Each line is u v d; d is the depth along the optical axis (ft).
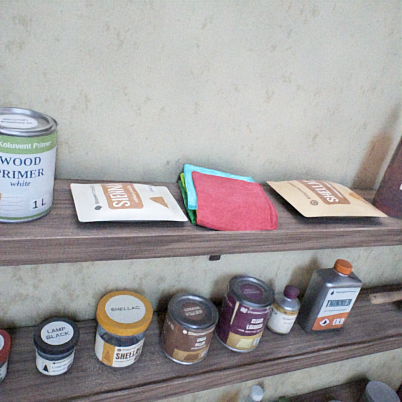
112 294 2.650
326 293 3.111
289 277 3.593
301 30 2.482
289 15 2.404
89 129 2.270
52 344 2.333
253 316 2.798
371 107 3.004
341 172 3.211
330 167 3.137
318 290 3.152
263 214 2.290
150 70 2.243
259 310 2.782
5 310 2.624
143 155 2.475
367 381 5.115
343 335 3.368
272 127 2.745
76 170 2.355
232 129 2.631
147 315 2.550
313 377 4.637
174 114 2.424
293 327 3.316
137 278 2.923
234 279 2.977
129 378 2.537
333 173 3.182
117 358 2.529
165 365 2.688
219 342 2.983
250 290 2.928
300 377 4.522
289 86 2.641
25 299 2.643
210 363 2.789
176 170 2.616
